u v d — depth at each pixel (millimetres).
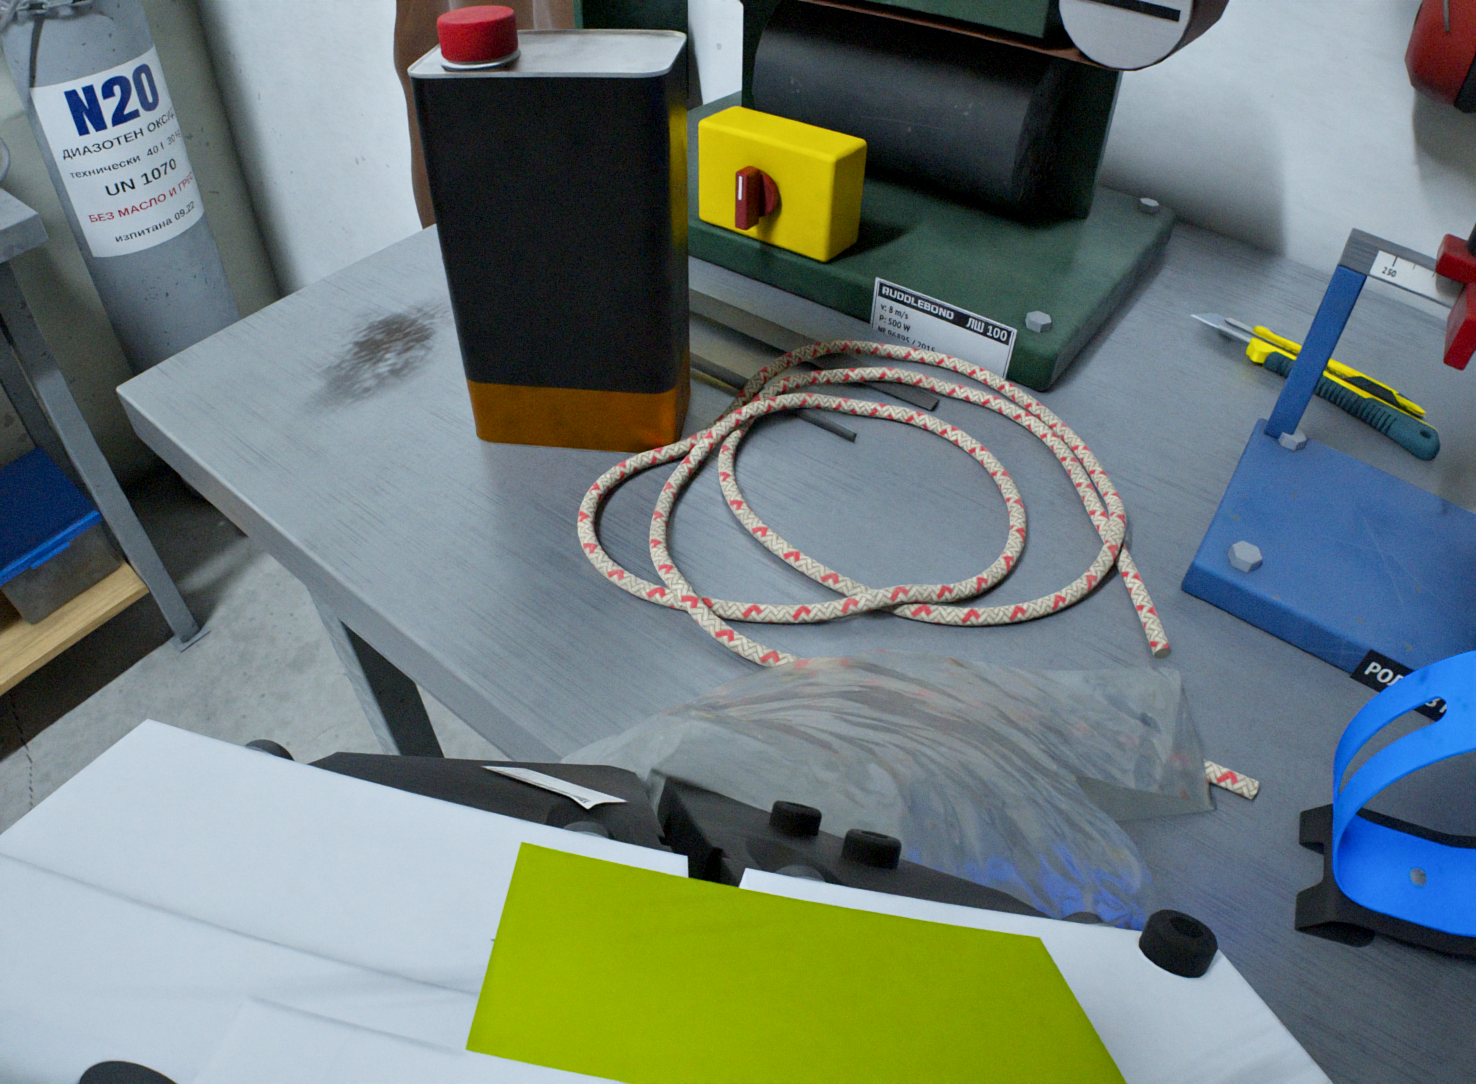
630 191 367
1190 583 388
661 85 338
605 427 455
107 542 1467
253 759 63
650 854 66
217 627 1538
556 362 432
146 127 1293
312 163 1517
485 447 471
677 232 400
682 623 385
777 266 573
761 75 612
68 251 1499
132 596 1384
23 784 1290
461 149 362
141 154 1305
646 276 394
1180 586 397
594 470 457
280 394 509
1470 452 470
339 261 1649
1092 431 479
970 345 513
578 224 380
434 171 371
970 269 548
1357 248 367
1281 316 576
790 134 527
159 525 1728
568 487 448
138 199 1337
